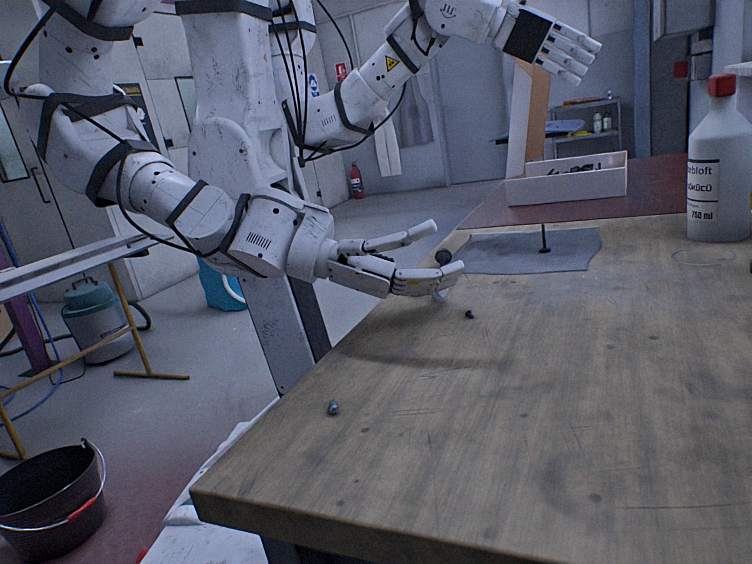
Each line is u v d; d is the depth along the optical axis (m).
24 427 2.490
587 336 0.546
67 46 0.664
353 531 0.359
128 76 4.262
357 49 6.911
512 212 1.148
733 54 1.483
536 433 0.410
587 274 0.715
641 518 0.315
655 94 2.498
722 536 0.294
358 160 7.503
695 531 0.300
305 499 0.385
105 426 2.353
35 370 3.172
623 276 0.685
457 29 0.858
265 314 0.964
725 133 0.693
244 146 0.803
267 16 0.866
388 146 7.175
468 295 0.721
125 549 1.584
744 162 0.701
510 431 0.418
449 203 5.950
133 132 0.769
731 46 1.507
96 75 0.708
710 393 0.418
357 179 7.402
